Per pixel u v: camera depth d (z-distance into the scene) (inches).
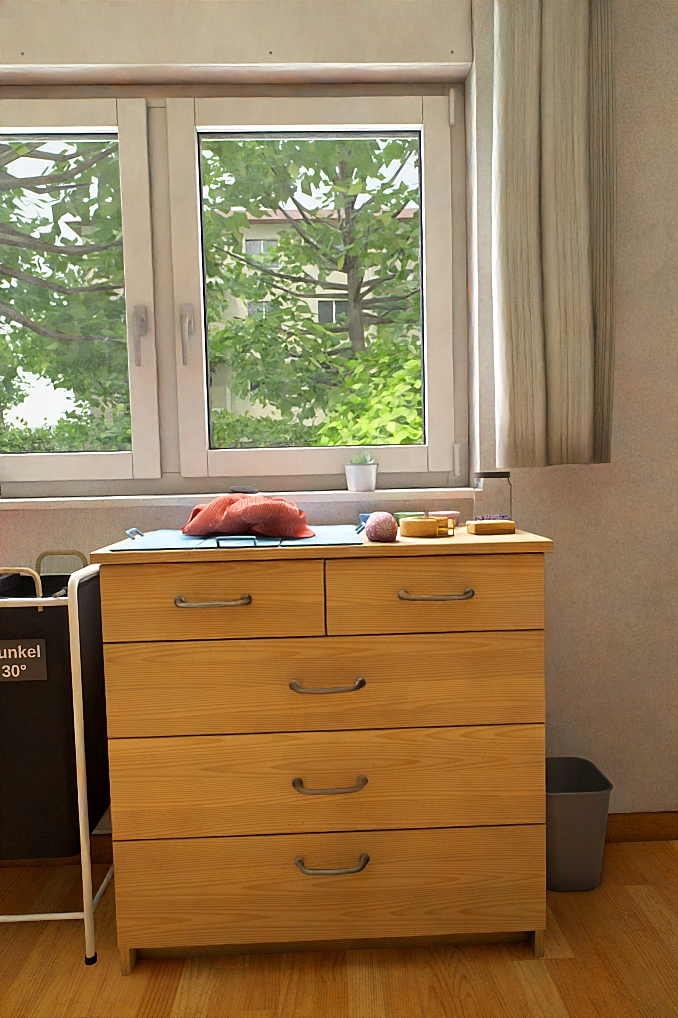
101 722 63.27
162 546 52.19
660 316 68.68
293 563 51.87
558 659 70.71
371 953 56.36
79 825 57.50
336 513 68.93
